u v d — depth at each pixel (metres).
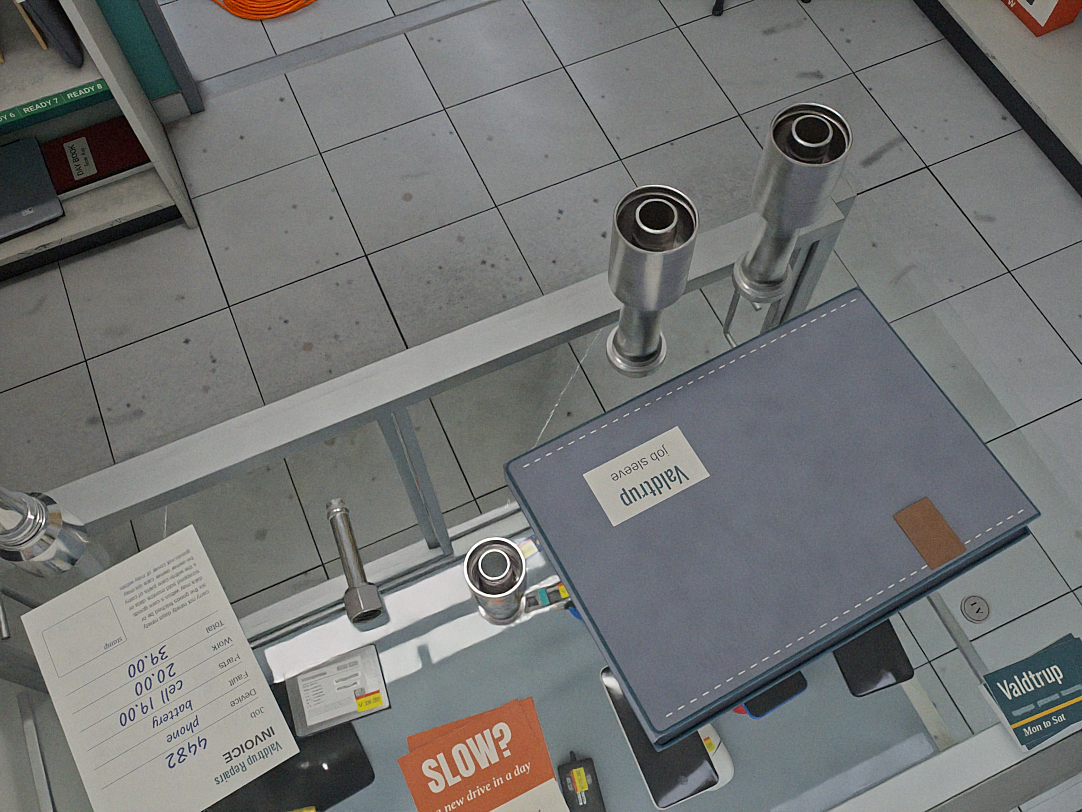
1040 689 0.737
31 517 0.745
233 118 2.233
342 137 2.204
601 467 0.796
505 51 2.308
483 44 2.318
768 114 2.213
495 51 2.308
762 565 0.759
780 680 0.751
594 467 0.796
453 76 2.277
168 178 1.953
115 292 2.036
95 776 0.732
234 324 2.000
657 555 0.764
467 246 2.072
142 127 1.821
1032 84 2.099
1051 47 2.143
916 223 2.079
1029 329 1.965
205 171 2.169
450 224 2.099
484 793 0.716
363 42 2.322
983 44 2.154
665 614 0.744
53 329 2.000
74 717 0.750
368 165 2.169
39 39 1.702
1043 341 1.952
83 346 1.982
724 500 0.783
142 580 0.796
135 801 0.724
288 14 2.370
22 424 1.909
